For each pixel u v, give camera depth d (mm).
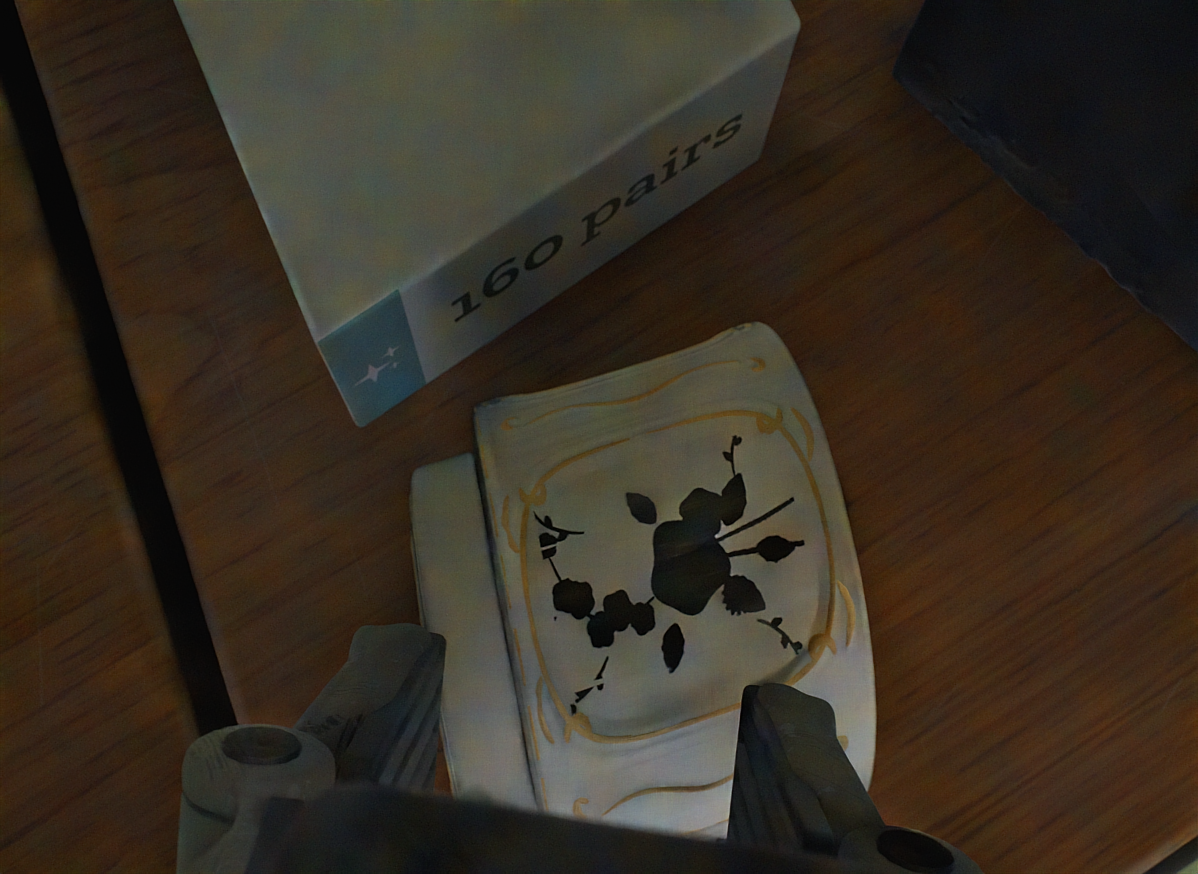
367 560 268
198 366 276
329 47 236
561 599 191
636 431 202
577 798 192
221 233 283
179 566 323
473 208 231
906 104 296
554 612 191
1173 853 348
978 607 272
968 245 289
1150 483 279
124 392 330
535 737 189
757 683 194
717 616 192
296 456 273
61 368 275
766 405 203
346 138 233
